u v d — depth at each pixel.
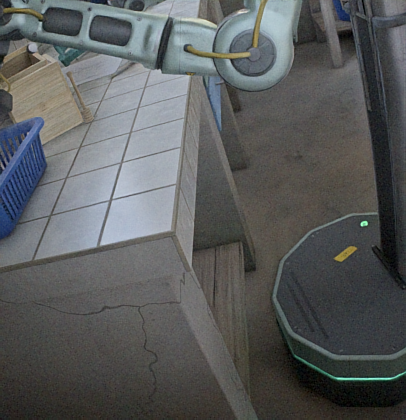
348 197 1.887
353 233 1.348
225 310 1.429
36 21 0.538
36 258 0.638
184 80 0.979
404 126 0.896
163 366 0.798
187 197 0.710
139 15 0.540
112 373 0.817
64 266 0.638
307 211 1.896
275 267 1.714
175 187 0.672
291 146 2.295
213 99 1.530
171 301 0.701
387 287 1.161
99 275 0.646
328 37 2.729
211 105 1.497
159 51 0.549
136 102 0.961
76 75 1.257
